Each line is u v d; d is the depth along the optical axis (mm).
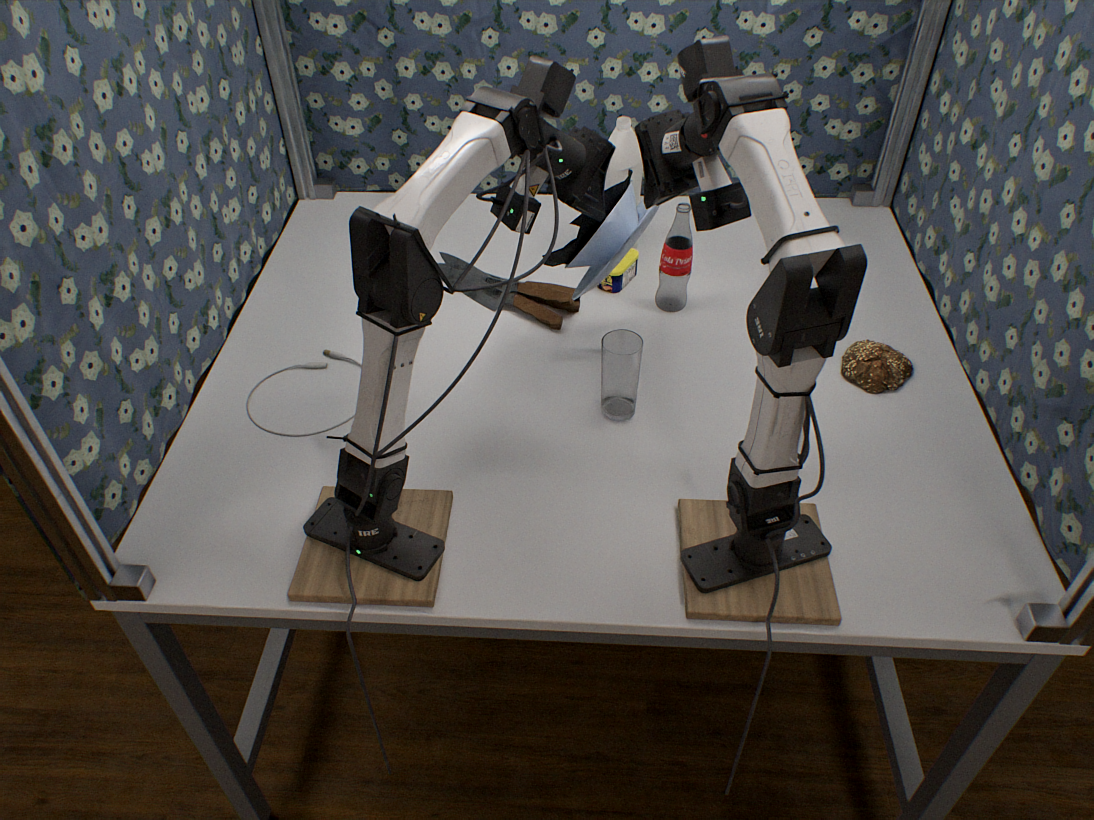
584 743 1858
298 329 1602
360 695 1952
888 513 1249
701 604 1123
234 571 1201
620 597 1154
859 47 1686
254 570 1202
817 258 882
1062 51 1210
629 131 1576
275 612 1160
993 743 1289
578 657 2009
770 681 1953
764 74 952
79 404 1140
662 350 1532
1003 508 1251
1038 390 1238
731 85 936
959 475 1299
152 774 1832
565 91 1108
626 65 1740
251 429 1409
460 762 1834
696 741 1855
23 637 2085
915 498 1268
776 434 1013
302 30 1740
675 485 1298
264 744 1874
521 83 1095
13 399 947
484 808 1763
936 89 1649
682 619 1127
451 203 1016
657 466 1327
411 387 1475
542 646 2032
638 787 1786
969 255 1481
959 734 1335
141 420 1297
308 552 1200
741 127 919
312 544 1211
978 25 1482
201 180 1482
